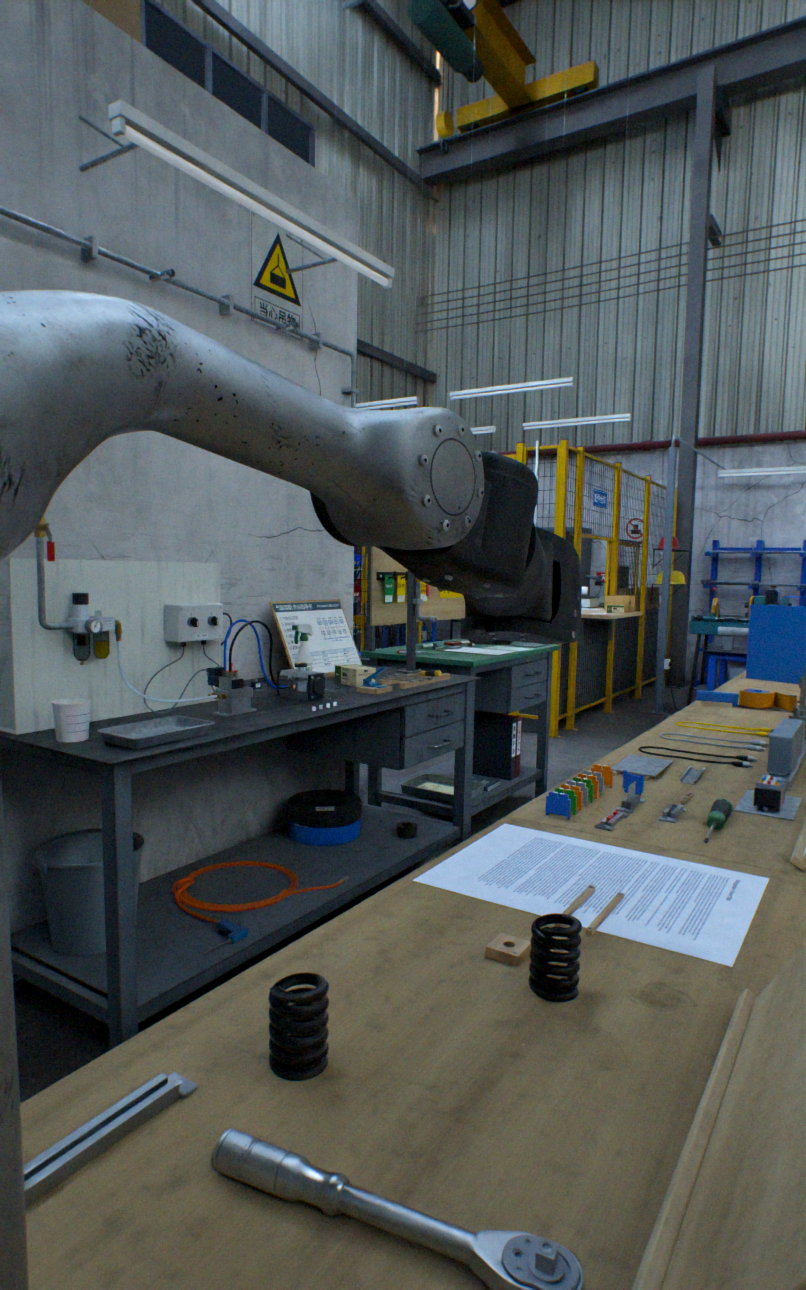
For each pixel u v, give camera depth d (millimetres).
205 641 2366
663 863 1132
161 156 2007
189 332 274
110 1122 563
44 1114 588
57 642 1983
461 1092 623
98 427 238
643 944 882
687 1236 455
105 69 2268
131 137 1924
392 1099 614
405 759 2744
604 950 867
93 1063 650
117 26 2537
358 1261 467
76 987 1895
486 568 411
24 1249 256
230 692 2208
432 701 2877
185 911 2329
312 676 2488
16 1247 249
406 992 773
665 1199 496
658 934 905
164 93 2447
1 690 1962
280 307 2963
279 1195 506
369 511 357
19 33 2051
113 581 2113
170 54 6710
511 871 1094
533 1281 432
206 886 2518
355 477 339
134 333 249
